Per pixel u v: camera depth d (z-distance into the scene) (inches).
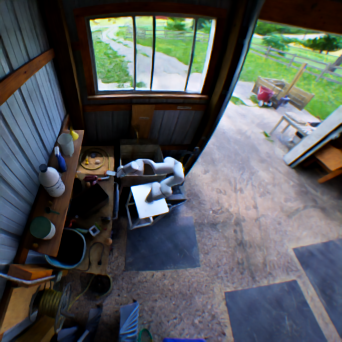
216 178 70.62
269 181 49.89
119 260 55.60
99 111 70.40
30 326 22.70
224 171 71.46
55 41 44.80
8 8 23.90
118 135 78.51
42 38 41.14
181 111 58.82
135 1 34.81
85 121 76.43
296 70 140.20
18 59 30.08
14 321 16.06
